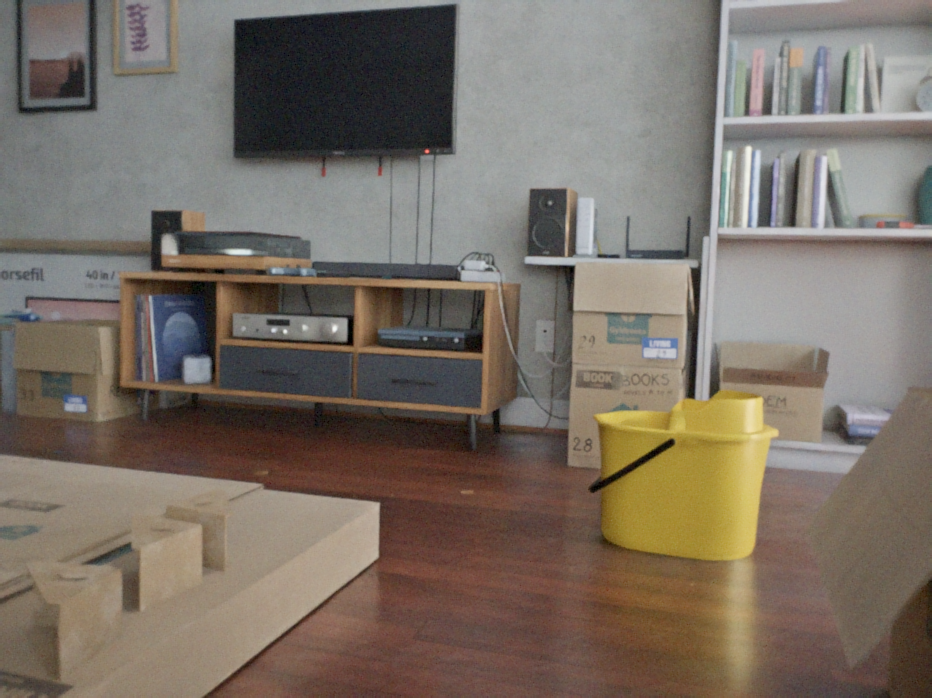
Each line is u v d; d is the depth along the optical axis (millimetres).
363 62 2998
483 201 3056
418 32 2930
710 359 2820
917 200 2607
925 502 803
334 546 1410
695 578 1549
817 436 2503
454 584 1482
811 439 2508
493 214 3048
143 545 1053
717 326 2806
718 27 2783
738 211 2535
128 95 3468
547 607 1389
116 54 3445
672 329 2363
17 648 937
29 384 3032
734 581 1540
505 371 2809
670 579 1540
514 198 3022
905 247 2626
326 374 2752
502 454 2612
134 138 3473
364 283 2684
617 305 2387
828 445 2479
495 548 1689
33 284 3454
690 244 2854
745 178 2524
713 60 2794
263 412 3273
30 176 3640
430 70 2928
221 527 1197
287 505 1555
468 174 3066
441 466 2418
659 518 1674
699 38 2802
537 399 2978
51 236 3628
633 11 2859
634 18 2859
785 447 2515
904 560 764
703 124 2817
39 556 1192
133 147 3477
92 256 3360
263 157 3149
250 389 2839
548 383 3030
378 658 1184
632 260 2691
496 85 3014
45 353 2988
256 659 1170
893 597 734
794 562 1657
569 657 1206
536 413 3036
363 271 3014
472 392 2609
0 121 3667
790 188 2712
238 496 1583
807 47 2670
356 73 3009
